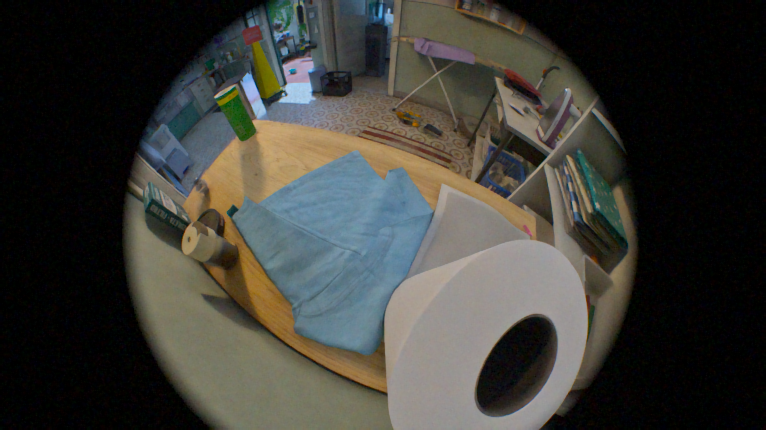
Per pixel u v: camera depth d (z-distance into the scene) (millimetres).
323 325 220
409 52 1267
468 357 55
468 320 60
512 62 859
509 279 64
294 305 227
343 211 309
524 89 691
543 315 58
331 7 972
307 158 361
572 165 329
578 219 292
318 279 256
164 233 199
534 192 604
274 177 340
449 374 53
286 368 165
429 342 58
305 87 2074
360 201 315
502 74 1036
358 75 2246
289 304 247
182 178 1354
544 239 575
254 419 61
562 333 53
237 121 328
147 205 141
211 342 109
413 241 276
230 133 1654
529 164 1072
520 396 51
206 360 81
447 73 1340
